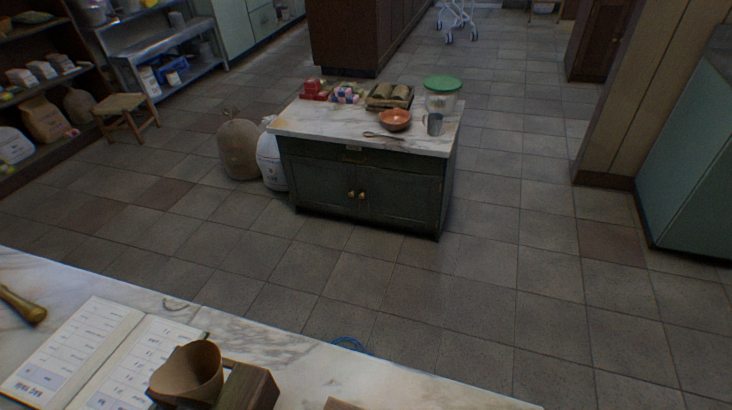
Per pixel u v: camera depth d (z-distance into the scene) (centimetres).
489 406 58.5
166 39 321.0
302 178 198.4
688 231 167.5
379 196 188.8
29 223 230.0
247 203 233.4
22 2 266.8
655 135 196.8
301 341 68.5
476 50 412.1
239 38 407.2
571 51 344.8
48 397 61.8
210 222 221.9
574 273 180.3
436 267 187.5
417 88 346.9
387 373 63.2
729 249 166.9
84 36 311.2
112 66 301.3
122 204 239.3
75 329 71.2
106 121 306.8
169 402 53.8
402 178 175.6
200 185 250.3
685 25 163.2
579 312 164.5
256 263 195.8
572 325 160.0
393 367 64.0
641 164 209.2
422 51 418.6
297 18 525.5
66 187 256.8
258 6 428.5
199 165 268.6
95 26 289.8
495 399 59.2
